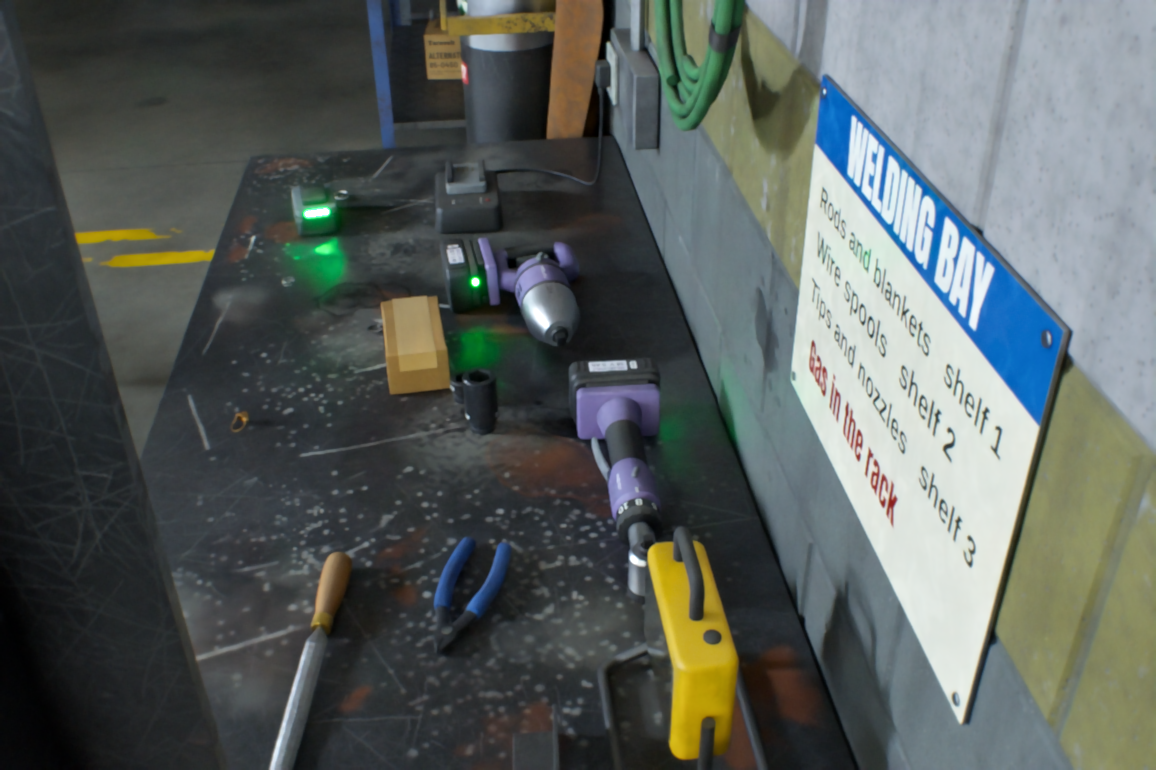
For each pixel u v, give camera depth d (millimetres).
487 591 1128
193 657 236
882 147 792
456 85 4696
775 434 1167
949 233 691
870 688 921
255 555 1201
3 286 181
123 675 231
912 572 794
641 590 1120
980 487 673
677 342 1563
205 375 1506
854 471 906
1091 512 558
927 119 722
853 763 980
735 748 981
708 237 1425
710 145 1388
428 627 1109
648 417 1355
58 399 194
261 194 2017
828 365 954
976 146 655
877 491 855
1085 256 547
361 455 1350
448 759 975
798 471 1090
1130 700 533
